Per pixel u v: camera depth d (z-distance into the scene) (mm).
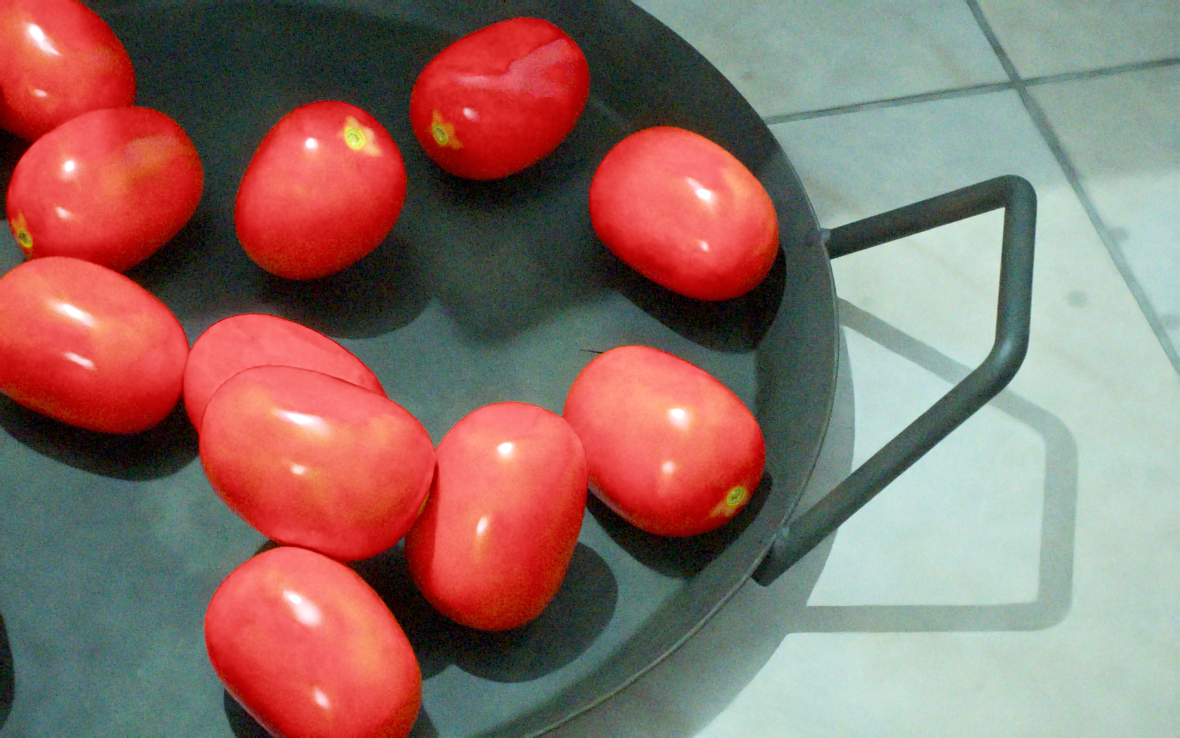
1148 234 903
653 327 853
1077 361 860
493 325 849
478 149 860
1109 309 877
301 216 808
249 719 739
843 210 900
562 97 870
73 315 772
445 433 816
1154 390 853
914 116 936
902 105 940
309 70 926
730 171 831
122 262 829
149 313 781
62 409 781
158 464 800
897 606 786
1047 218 905
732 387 838
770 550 757
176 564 774
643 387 771
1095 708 765
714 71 894
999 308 736
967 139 929
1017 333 726
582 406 783
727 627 776
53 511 784
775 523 764
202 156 892
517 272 866
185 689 744
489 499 726
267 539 783
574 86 876
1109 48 969
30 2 866
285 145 808
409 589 774
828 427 832
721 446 762
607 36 920
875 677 767
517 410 740
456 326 847
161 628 758
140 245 829
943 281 880
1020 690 768
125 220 821
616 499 775
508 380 833
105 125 828
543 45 873
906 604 786
